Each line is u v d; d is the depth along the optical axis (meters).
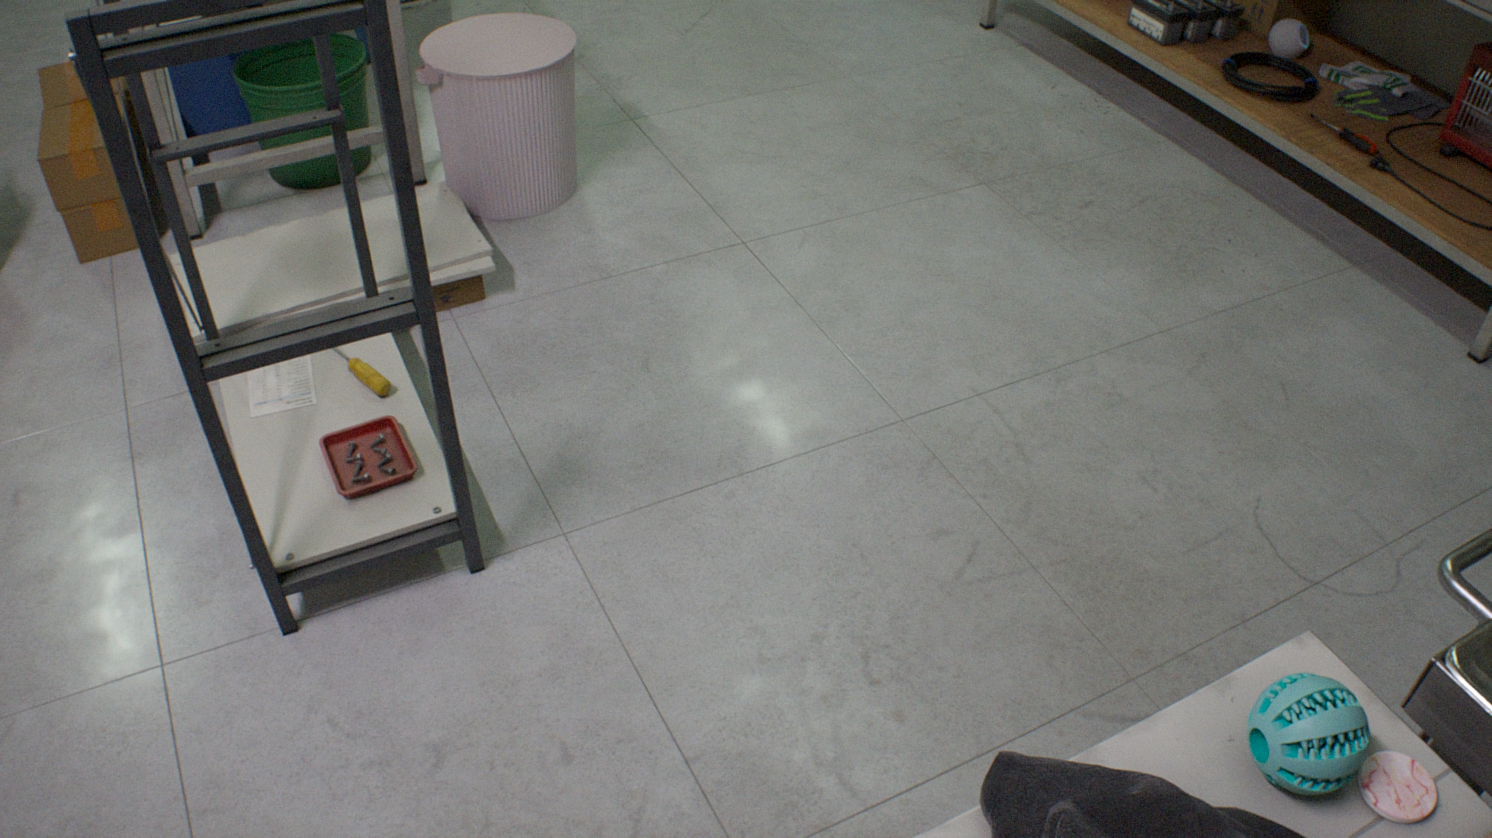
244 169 2.278
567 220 2.406
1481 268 2.101
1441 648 1.624
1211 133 2.853
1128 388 2.059
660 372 2.041
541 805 1.394
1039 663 1.592
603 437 1.907
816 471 1.867
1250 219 2.537
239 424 1.729
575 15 3.244
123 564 1.646
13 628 1.541
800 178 2.573
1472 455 1.957
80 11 0.997
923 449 1.916
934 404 2.004
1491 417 2.041
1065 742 1.494
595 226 2.392
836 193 2.530
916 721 1.513
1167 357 2.134
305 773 1.405
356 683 1.515
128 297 2.154
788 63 3.037
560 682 1.536
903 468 1.880
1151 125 2.866
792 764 1.457
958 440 1.937
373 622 1.595
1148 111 2.927
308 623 1.586
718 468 1.863
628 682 1.542
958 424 1.967
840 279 2.279
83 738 1.416
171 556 1.664
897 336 2.147
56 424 1.870
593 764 1.443
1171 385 2.071
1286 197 2.624
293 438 1.711
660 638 1.601
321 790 1.389
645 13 3.268
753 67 3.010
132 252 2.272
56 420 1.878
